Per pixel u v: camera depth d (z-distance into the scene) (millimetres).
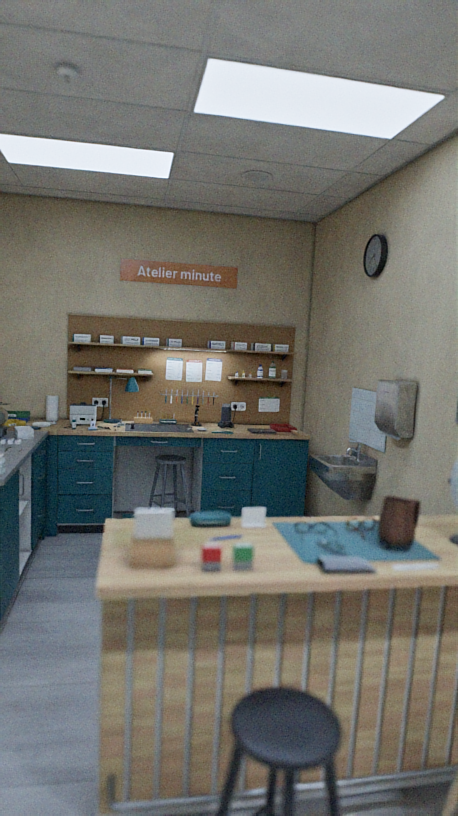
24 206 4602
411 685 1889
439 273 3015
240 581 1557
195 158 3520
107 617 1650
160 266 4872
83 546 4193
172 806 1629
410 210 3350
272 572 1632
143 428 4556
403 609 1842
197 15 1972
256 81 2443
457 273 2846
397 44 2089
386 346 3623
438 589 1859
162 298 4915
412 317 3296
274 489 4674
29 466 3696
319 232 4989
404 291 3401
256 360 5134
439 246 3021
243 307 5064
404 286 3403
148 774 1742
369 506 3806
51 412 4706
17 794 1859
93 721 2253
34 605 3219
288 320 5160
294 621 1770
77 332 4798
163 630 1702
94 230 4733
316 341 4991
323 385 4780
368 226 3948
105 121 2987
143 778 1740
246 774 1809
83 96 2686
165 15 1981
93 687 2479
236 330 5063
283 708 1409
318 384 4907
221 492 4588
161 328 4931
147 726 1720
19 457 3232
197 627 1709
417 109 2631
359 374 4038
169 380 5004
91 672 2593
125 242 4794
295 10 1913
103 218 4735
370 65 2258
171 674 1713
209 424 5013
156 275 4875
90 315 4797
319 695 1823
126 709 1712
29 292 4696
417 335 3233
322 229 4911
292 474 4688
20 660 2656
